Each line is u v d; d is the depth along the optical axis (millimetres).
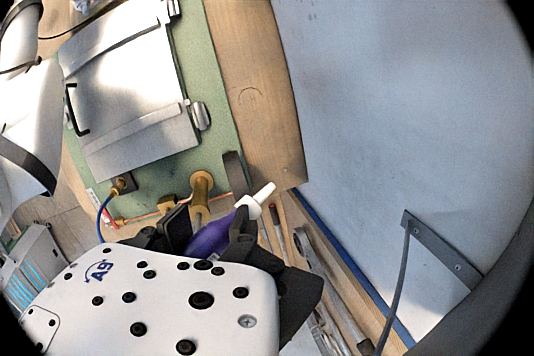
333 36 231
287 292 68
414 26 106
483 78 60
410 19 105
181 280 56
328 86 302
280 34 398
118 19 257
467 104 85
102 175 366
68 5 197
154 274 55
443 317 97
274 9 366
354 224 350
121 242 93
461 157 104
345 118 288
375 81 193
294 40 349
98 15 257
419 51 115
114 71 300
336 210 423
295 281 74
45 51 220
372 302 265
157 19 276
